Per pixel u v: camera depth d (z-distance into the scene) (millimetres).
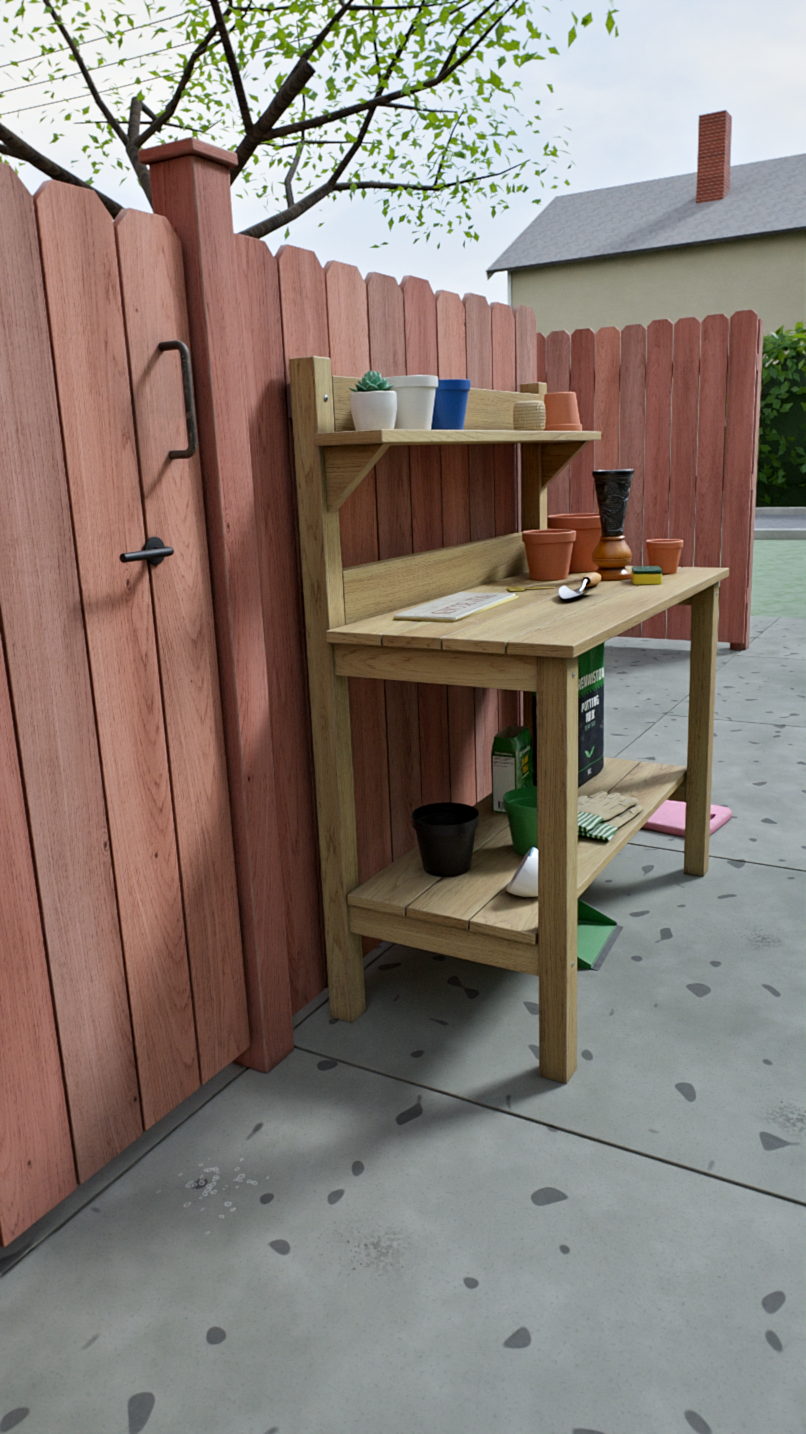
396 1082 1854
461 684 1754
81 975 1496
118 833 1537
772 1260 1415
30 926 1404
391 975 2239
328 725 1907
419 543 2277
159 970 1645
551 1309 1349
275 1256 1458
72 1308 1381
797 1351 1271
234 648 1699
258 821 1800
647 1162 1619
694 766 2627
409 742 2317
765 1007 2052
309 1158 1660
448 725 2489
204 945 1738
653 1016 2036
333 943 2028
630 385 5564
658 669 5248
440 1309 1356
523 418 2346
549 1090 1813
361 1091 1831
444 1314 1347
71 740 1439
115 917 1546
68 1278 1433
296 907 1974
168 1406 1231
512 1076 1858
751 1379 1236
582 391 5704
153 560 1542
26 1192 1440
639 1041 1952
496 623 1839
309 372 1749
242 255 1667
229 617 1683
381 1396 1233
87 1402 1241
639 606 1972
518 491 2729
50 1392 1256
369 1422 1200
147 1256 1467
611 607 1973
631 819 2322
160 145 1523
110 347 1439
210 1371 1276
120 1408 1231
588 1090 1808
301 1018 2082
